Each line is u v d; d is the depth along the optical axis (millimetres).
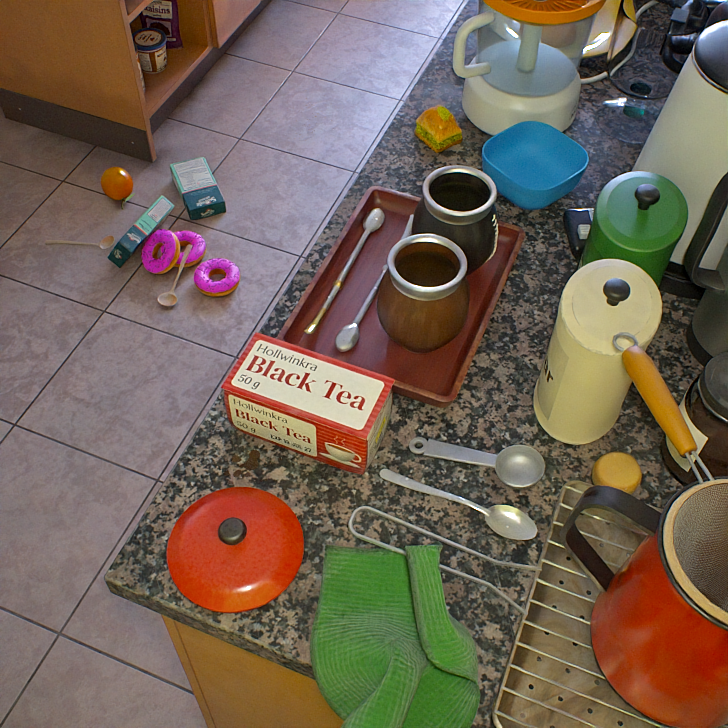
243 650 738
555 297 888
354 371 749
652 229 758
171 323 1974
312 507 739
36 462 1750
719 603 616
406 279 841
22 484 1720
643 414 803
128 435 1793
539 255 923
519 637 661
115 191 2163
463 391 815
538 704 645
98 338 1943
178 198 2221
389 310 784
